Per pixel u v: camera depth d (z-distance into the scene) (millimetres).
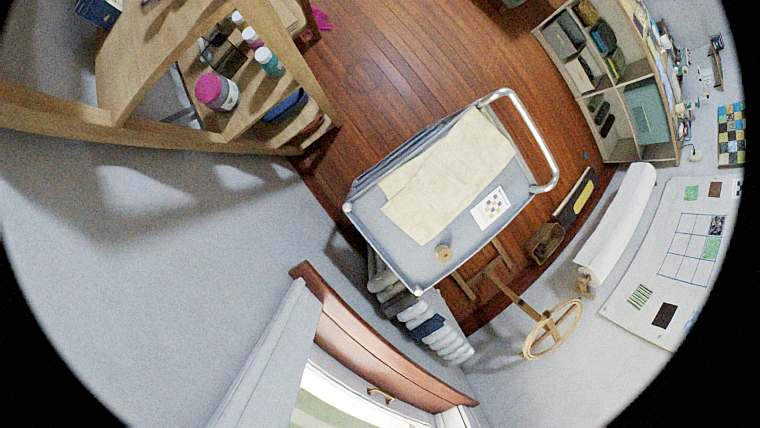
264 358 211
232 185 550
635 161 988
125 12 213
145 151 306
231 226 435
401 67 1426
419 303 694
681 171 479
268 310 339
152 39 206
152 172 301
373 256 966
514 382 525
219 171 531
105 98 198
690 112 461
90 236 118
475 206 607
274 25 304
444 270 589
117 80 201
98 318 60
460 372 777
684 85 640
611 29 942
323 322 478
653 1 834
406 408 405
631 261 560
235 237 422
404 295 663
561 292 865
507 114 1405
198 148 441
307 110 907
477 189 602
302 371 244
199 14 209
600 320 468
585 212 1215
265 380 178
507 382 553
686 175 415
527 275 1212
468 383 695
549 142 1389
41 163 70
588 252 766
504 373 626
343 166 1362
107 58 205
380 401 388
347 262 904
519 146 1384
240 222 477
